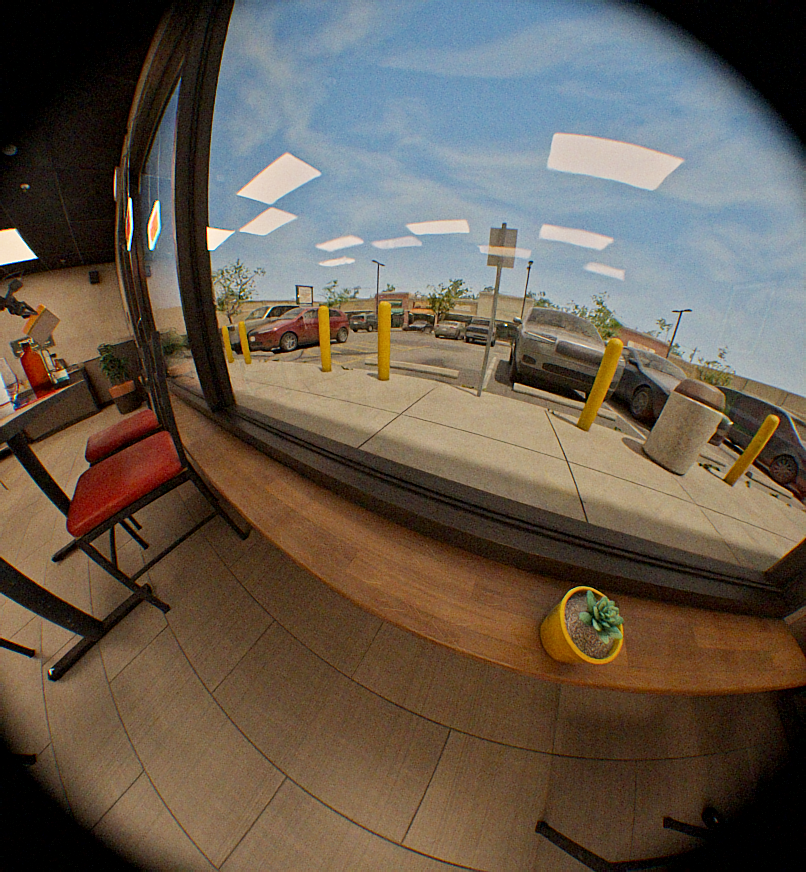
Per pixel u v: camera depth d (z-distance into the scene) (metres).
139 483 0.329
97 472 0.301
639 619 0.170
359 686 0.366
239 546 0.676
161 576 0.464
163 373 0.342
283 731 0.231
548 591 0.244
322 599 0.572
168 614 0.371
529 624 0.207
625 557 0.232
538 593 0.244
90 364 1.550
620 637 0.116
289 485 0.416
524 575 0.272
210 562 0.583
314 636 0.467
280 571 0.629
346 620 0.525
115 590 0.332
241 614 0.466
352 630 0.500
